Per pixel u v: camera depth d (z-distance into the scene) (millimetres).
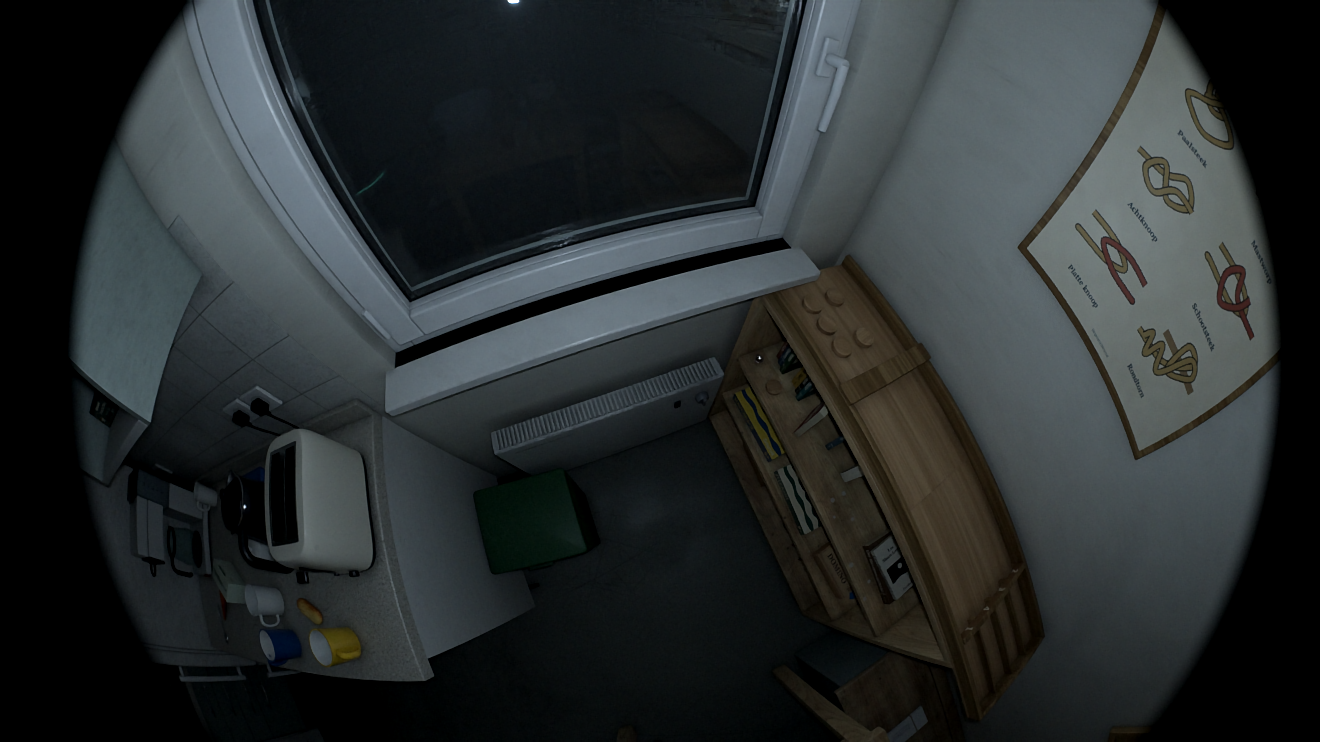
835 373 671
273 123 129
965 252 500
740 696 964
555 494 968
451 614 548
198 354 194
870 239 734
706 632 1118
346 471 446
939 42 313
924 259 605
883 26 293
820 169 561
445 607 542
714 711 926
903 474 568
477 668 925
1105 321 242
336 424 537
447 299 498
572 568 1219
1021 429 455
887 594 678
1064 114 189
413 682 803
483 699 847
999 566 453
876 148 538
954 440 606
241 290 219
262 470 399
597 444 1080
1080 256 262
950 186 473
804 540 1033
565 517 936
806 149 515
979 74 291
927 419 629
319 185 237
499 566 837
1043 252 330
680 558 1273
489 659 960
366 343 451
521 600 941
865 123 474
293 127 162
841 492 853
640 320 617
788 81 413
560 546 891
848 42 346
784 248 742
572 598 1155
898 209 620
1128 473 204
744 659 1056
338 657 257
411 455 699
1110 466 246
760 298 785
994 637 367
